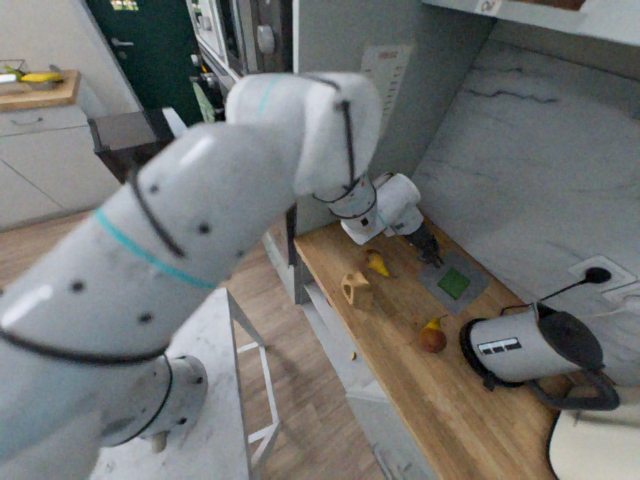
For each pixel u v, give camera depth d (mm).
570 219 528
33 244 1634
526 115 528
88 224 128
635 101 393
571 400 426
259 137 154
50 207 1674
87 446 142
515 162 581
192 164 136
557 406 449
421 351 575
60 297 114
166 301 138
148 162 1221
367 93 175
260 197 156
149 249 126
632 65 387
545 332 413
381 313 630
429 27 440
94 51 1561
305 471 1025
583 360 385
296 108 169
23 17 1322
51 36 1423
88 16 1440
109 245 122
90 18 1461
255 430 1100
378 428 787
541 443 476
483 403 514
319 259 728
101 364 123
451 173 745
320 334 1309
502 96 554
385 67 454
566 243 550
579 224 517
